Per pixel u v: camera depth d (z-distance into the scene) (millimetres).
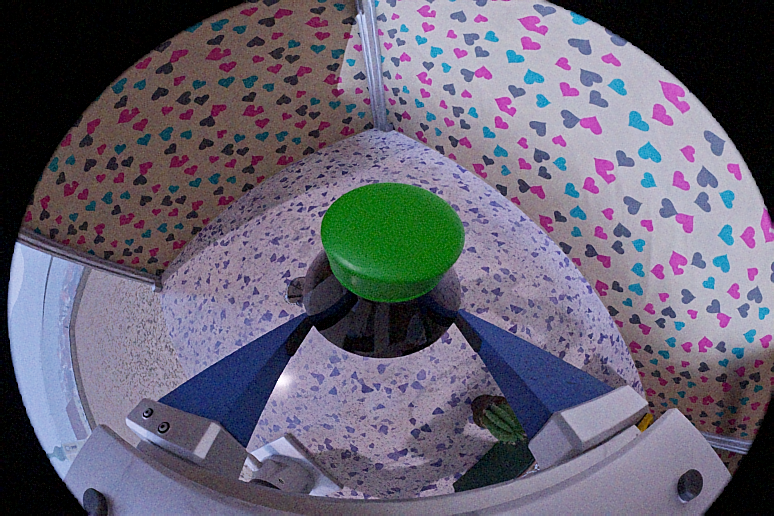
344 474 323
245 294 390
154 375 1184
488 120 249
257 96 191
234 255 408
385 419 343
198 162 254
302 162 450
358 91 303
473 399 343
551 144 206
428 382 352
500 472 245
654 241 165
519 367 52
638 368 318
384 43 136
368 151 445
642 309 255
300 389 356
